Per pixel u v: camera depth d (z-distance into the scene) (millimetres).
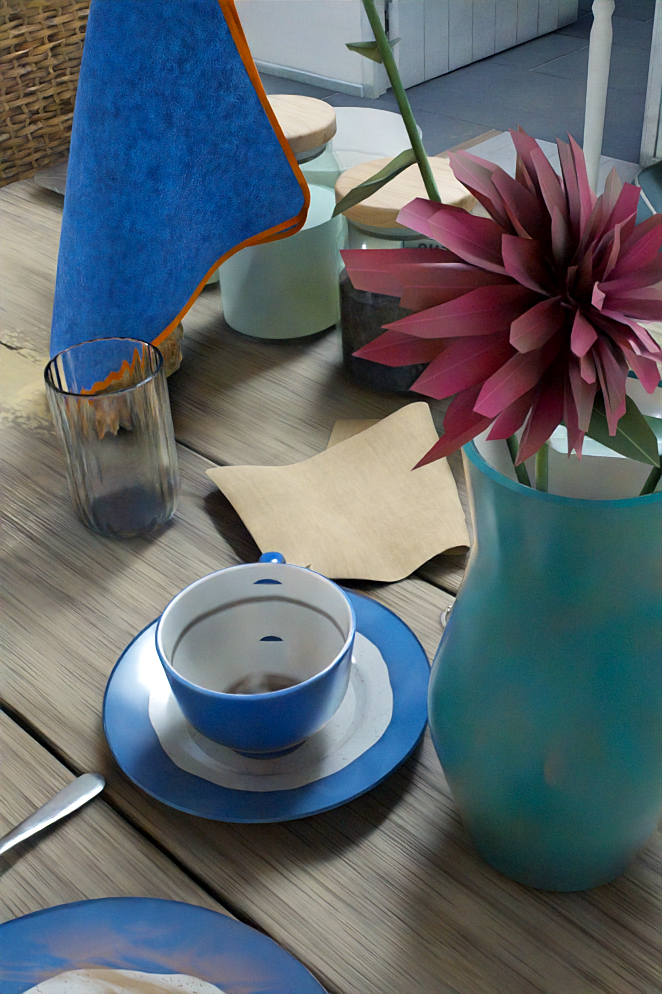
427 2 3592
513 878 478
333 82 3702
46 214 1084
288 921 474
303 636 560
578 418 267
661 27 2863
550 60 3864
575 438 288
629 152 3165
